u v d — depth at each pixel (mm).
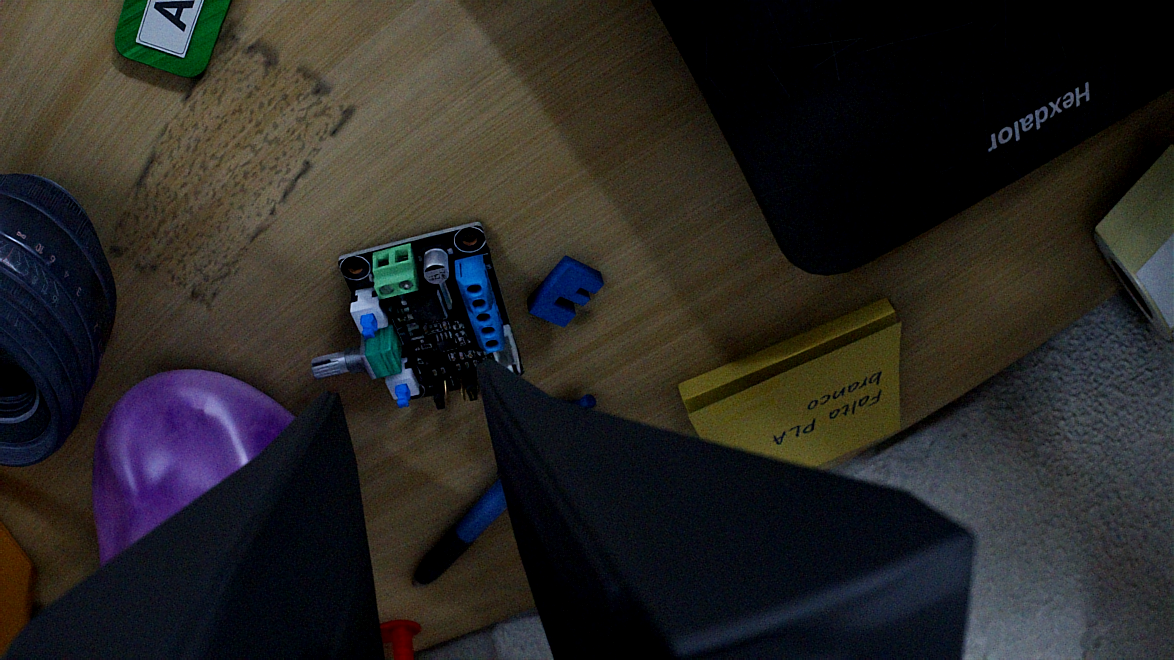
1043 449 280
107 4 119
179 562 50
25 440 129
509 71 156
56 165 140
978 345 266
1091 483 258
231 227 167
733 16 137
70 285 124
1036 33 148
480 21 146
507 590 328
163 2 121
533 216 185
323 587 72
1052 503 265
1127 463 251
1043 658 230
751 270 213
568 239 192
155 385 184
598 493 56
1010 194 211
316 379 210
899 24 143
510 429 76
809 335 235
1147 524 231
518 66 155
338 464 92
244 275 178
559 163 175
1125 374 271
